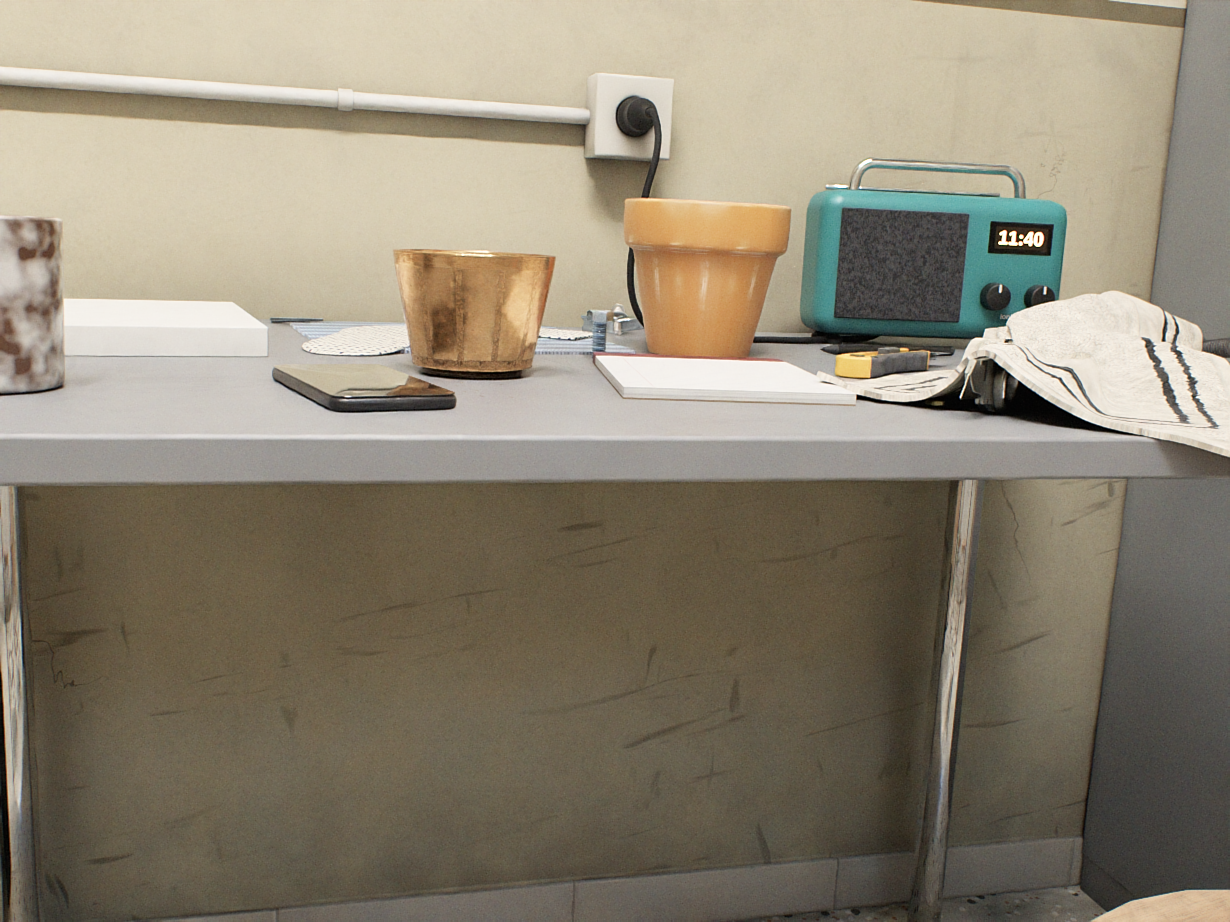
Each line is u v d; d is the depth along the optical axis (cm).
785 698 148.6
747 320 102.8
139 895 133.5
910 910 149.2
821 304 123.1
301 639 132.5
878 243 121.7
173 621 128.8
